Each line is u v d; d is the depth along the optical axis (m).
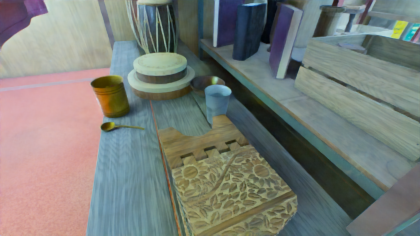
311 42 0.668
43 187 0.582
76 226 0.492
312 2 1.620
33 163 0.657
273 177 0.316
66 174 0.622
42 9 0.282
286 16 0.761
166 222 0.316
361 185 0.457
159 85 0.620
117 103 0.526
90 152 0.702
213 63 1.482
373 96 0.573
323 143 0.538
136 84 0.624
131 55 1.011
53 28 1.137
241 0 1.177
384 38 0.713
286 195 0.289
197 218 0.259
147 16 0.766
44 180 0.602
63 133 0.786
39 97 1.020
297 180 0.388
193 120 0.549
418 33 1.485
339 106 0.616
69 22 1.146
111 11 1.184
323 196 0.359
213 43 1.238
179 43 1.219
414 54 0.644
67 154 0.693
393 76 0.468
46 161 0.665
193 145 0.374
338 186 0.600
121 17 1.220
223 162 0.340
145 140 0.477
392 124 0.489
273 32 1.108
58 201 0.546
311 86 0.704
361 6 1.241
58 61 1.245
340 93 0.604
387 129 0.501
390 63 0.468
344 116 0.606
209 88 0.515
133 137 0.485
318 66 0.660
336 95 0.618
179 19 1.344
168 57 0.699
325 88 0.651
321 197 0.358
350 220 0.324
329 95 0.642
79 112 0.911
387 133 0.503
